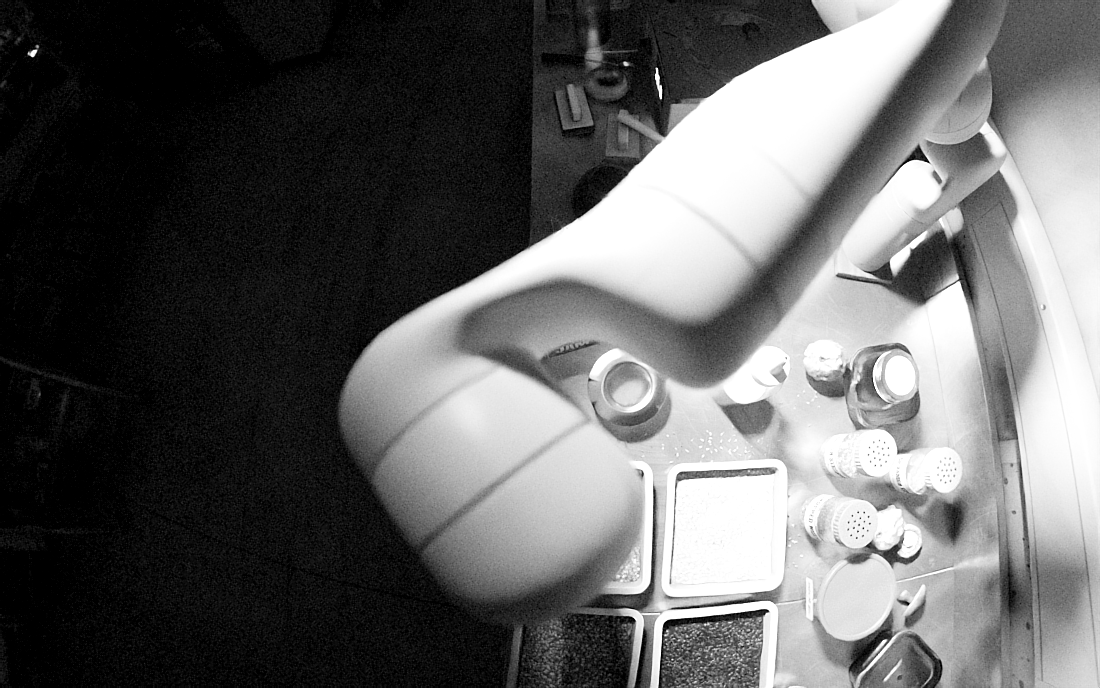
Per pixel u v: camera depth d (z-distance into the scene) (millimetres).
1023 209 329
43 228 2796
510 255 1764
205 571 1412
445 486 103
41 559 1525
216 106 2723
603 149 818
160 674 1196
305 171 2216
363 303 1810
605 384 610
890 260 589
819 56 114
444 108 2188
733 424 570
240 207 2221
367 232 1959
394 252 1884
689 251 107
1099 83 214
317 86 2515
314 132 2333
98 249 2429
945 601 349
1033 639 211
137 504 1596
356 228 1982
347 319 1794
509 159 1965
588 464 106
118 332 2068
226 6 2195
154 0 2046
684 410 597
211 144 2541
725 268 104
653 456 579
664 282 107
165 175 2543
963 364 446
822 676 363
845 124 105
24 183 1585
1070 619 167
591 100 875
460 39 2411
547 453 106
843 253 618
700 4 761
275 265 1997
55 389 1374
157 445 1714
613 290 114
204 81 2935
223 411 1725
